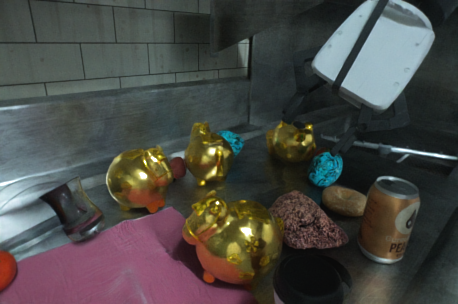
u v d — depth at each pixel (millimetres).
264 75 967
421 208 576
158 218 509
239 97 929
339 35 329
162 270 402
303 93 351
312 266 284
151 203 501
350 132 322
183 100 783
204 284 383
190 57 793
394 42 305
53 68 581
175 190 601
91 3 593
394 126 317
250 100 959
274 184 641
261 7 680
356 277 406
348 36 323
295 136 691
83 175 603
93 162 658
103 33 625
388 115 1226
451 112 1074
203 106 837
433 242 482
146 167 473
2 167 545
